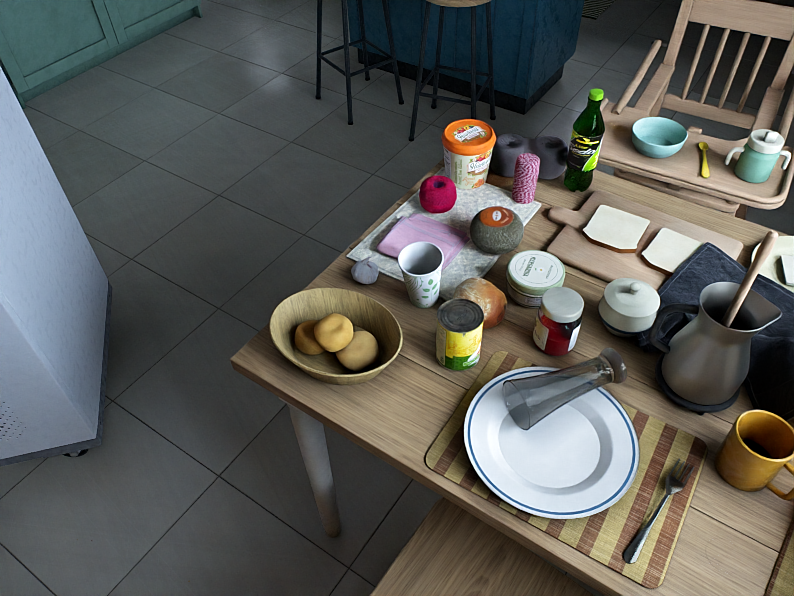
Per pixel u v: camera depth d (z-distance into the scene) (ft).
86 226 8.335
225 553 5.405
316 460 4.480
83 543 5.493
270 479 5.852
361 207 8.455
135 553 5.424
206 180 8.940
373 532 5.497
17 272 4.742
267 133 9.700
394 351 3.436
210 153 9.381
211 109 10.208
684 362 3.226
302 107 10.180
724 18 5.456
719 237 4.189
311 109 10.133
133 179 9.000
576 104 10.033
